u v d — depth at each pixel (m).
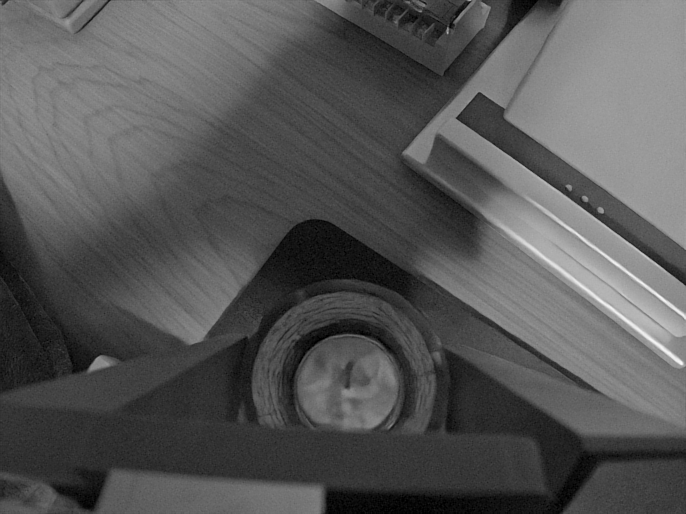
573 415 0.073
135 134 0.253
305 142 0.247
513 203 0.212
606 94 0.189
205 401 0.110
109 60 0.267
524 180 0.204
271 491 0.052
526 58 0.243
